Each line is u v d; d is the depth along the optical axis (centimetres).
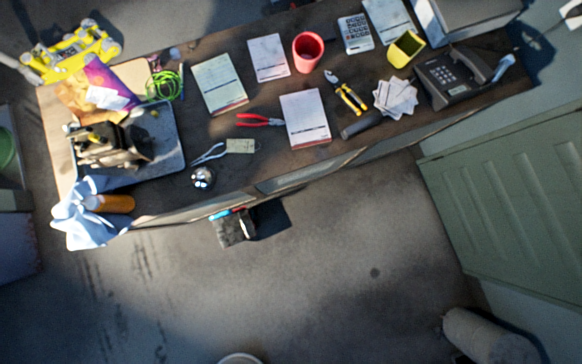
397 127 85.8
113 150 67.8
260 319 165.4
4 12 195.1
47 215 173.5
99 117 82.0
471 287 167.6
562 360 118.8
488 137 117.2
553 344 120.7
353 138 85.1
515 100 99.9
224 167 83.3
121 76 87.0
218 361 161.5
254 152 84.1
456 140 137.0
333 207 176.3
